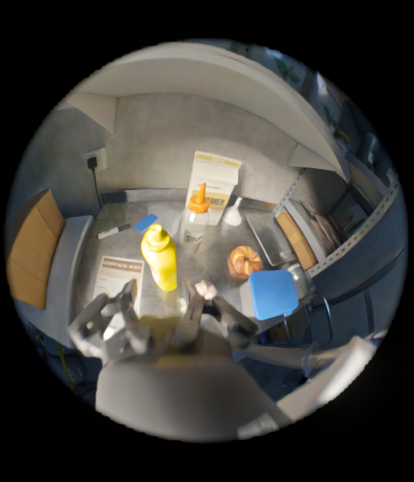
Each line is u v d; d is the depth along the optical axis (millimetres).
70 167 194
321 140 113
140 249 331
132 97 118
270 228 514
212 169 294
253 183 506
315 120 70
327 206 736
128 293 95
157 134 266
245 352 596
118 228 330
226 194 345
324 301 366
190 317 74
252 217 523
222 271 358
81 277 215
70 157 163
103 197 365
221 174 303
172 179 429
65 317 118
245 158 396
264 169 444
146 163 344
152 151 313
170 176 416
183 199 493
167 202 479
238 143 339
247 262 356
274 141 324
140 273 290
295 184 481
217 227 460
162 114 209
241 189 529
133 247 328
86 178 279
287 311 234
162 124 240
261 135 307
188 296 120
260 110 164
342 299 589
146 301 254
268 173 462
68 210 334
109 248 300
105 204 393
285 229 632
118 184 371
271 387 463
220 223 477
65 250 226
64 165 167
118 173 333
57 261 189
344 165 135
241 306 304
